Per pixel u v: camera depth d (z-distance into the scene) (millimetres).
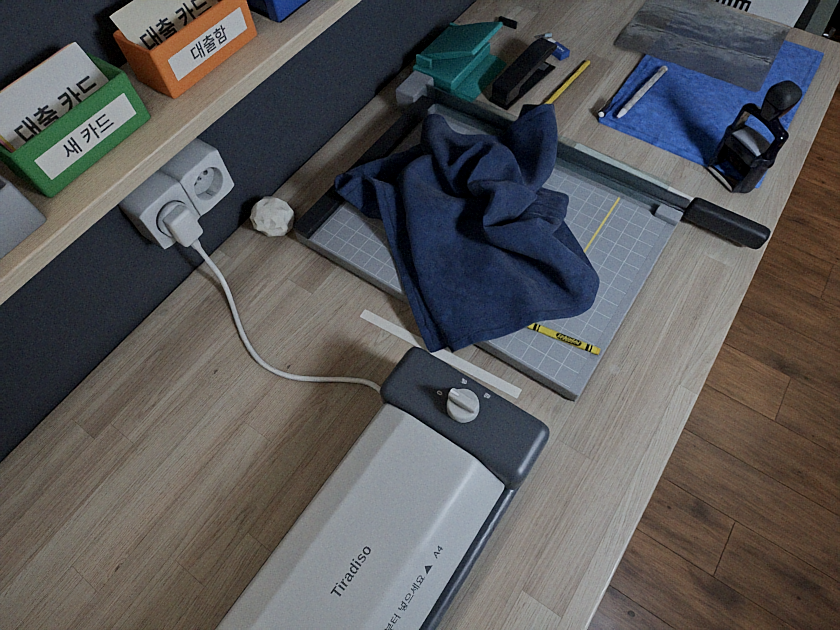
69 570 517
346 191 649
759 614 1138
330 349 623
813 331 1456
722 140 695
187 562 518
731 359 1426
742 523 1229
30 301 515
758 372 1405
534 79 828
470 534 458
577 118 790
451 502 452
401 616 422
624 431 563
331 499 459
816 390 1375
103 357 630
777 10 928
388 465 467
